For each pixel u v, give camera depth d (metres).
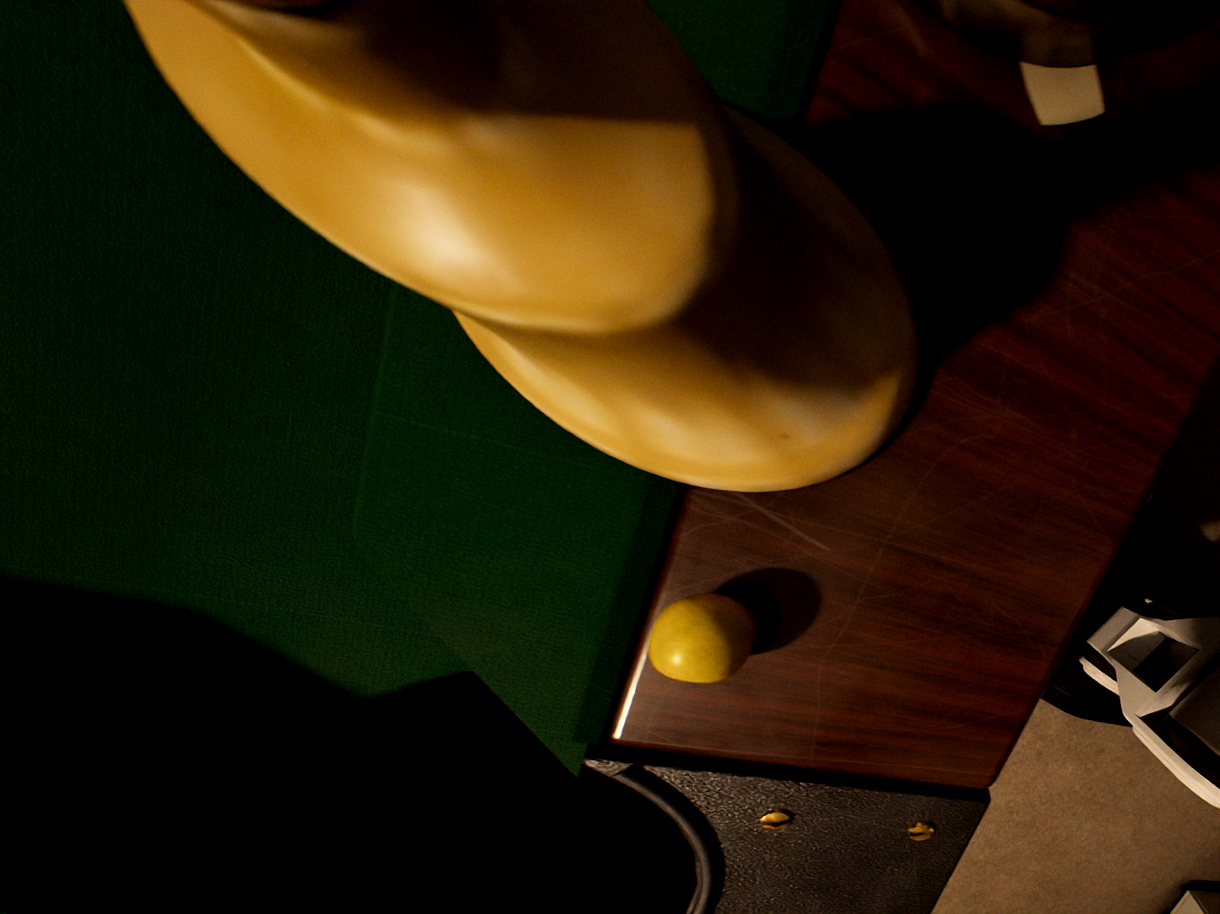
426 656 0.129
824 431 0.093
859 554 0.114
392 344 0.080
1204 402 0.944
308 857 0.132
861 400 0.093
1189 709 0.426
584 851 0.185
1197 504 1.024
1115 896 1.436
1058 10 0.080
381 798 0.150
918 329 0.101
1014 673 0.140
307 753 0.129
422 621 0.126
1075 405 0.117
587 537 0.097
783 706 0.123
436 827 0.161
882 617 0.122
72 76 0.084
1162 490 0.987
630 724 0.113
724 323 0.059
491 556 0.094
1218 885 1.581
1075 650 0.873
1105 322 0.112
